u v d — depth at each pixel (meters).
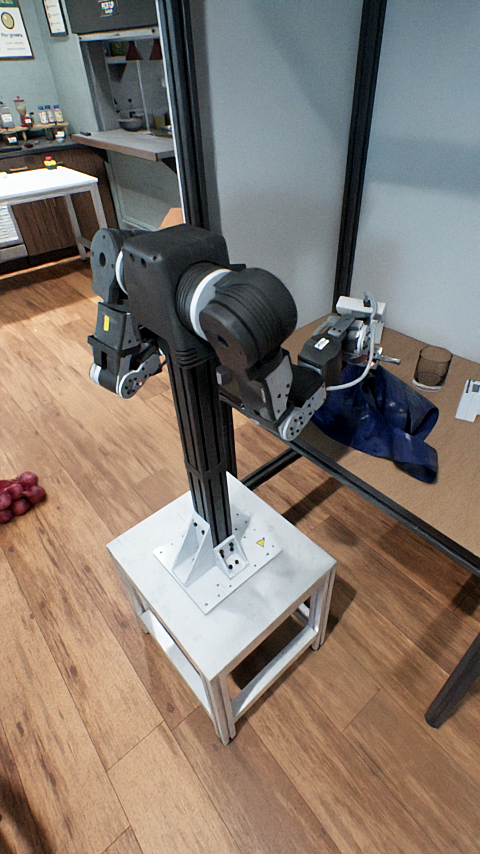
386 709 1.257
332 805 1.106
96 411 2.370
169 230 0.631
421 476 0.933
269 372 0.607
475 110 0.992
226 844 1.061
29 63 3.916
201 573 1.049
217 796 1.127
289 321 0.543
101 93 3.619
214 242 0.601
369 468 0.959
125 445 2.152
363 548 1.657
